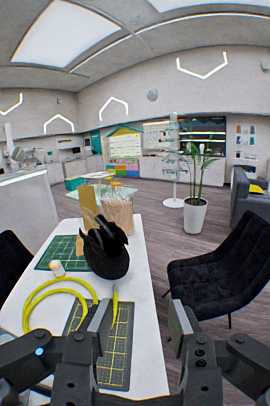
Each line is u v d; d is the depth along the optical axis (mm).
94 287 492
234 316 800
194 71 2937
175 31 2010
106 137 5892
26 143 4570
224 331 710
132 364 232
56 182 5417
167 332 806
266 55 1660
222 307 562
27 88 3710
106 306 77
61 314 371
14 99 3469
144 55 3173
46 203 1563
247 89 2418
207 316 552
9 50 1466
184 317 65
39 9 728
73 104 5518
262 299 843
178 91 3398
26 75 2897
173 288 758
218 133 3551
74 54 2610
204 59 2646
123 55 3116
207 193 3405
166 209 2771
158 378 187
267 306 758
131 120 4564
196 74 2947
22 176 1278
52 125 4991
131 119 4525
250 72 2172
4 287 575
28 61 2217
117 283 510
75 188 4449
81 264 606
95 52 2770
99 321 62
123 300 438
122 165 5366
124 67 3862
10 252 698
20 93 3568
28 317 331
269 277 481
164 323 881
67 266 591
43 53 2148
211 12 1113
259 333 573
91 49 2605
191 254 1587
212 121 3522
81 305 412
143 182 4717
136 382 180
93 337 52
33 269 558
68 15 1168
